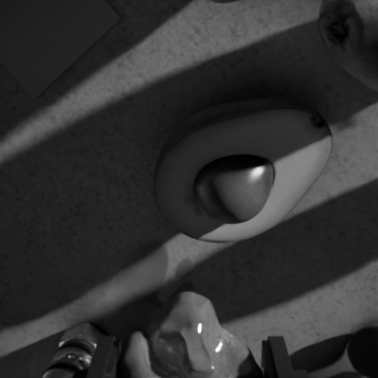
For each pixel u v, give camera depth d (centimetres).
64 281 45.4
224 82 39.0
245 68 38.5
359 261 40.9
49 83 40.9
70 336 44.9
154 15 38.5
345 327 42.5
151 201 42.3
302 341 43.4
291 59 37.8
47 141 42.3
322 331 42.9
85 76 40.5
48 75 40.8
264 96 38.8
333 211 40.2
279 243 41.5
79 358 43.3
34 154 42.8
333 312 42.3
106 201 42.9
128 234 43.3
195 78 39.2
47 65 40.6
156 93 40.0
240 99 39.1
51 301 46.1
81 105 41.1
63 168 42.7
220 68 38.8
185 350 23.3
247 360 24.2
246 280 42.8
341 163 39.2
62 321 46.5
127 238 43.4
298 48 37.5
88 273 44.8
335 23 30.7
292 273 42.0
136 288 44.3
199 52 38.7
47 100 41.4
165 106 40.1
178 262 43.3
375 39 29.4
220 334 24.8
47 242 44.7
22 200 44.0
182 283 43.7
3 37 40.5
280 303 42.8
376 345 41.9
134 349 23.7
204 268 43.1
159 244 43.0
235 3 37.4
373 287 41.3
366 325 42.2
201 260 42.9
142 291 44.3
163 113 40.3
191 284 43.5
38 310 46.6
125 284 44.6
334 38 31.0
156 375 23.1
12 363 48.7
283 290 42.5
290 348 43.7
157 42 39.0
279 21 37.2
